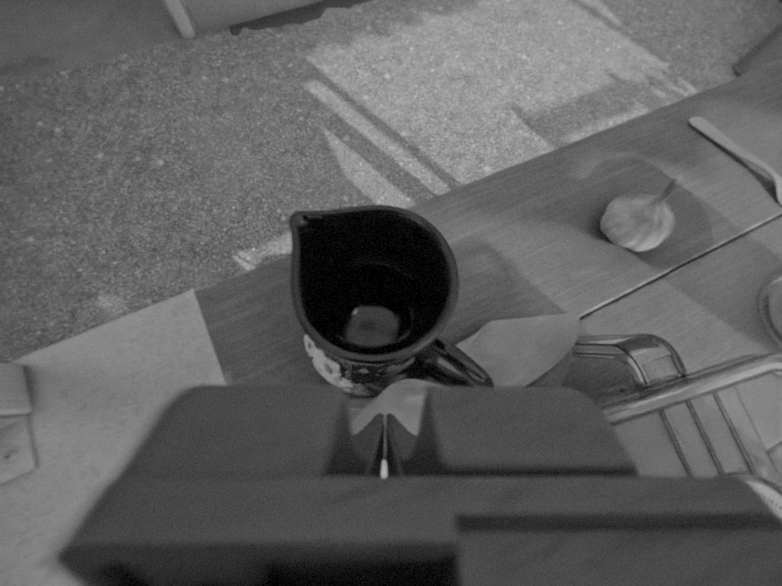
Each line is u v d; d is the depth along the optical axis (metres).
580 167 0.346
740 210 0.344
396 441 0.094
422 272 0.167
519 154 1.419
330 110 1.421
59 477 0.242
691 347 0.300
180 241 1.221
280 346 0.278
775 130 0.377
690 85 1.590
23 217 1.209
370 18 1.579
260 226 1.257
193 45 1.470
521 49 1.585
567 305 0.304
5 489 0.238
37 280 1.151
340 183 1.328
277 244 1.242
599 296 0.308
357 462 0.056
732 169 0.358
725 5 1.765
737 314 0.312
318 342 0.132
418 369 0.218
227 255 1.218
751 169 0.359
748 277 0.323
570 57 1.591
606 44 1.629
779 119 0.381
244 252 1.225
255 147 1.349
